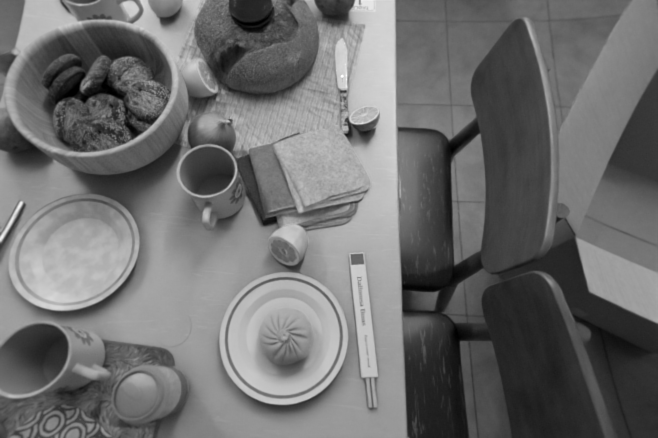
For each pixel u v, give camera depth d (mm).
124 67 724
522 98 780
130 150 642
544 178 688
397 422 616
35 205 724
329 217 710
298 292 665
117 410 512
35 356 613
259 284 664
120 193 731
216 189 720
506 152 816
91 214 710
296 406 623
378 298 673
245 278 684
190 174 677
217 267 689
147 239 705
